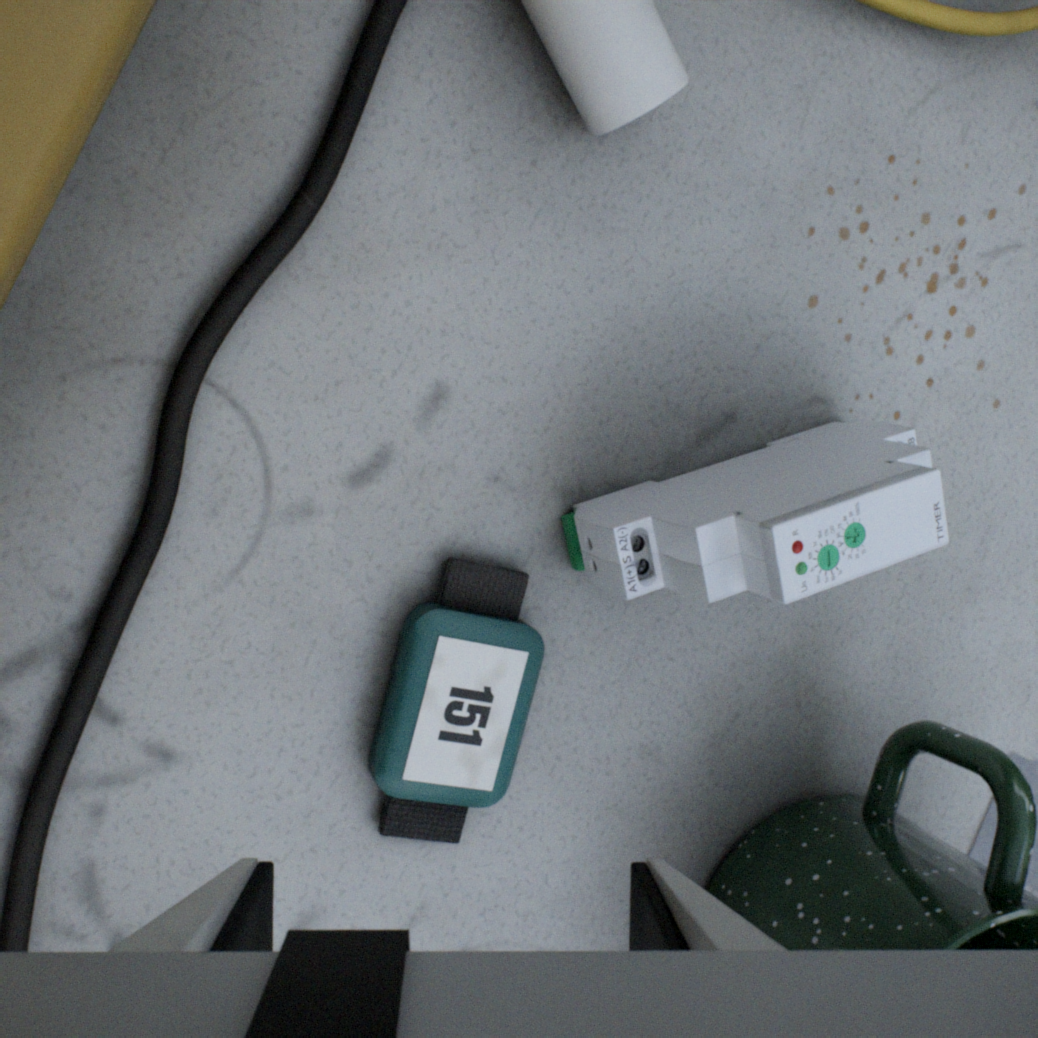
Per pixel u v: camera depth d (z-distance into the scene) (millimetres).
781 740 343
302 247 271
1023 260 347
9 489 256
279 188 267
